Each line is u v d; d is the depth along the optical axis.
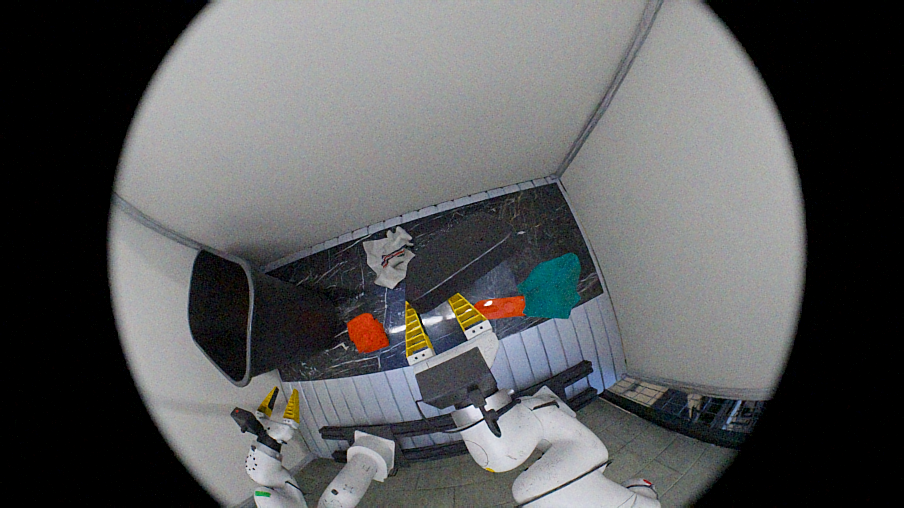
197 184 0.201
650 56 0.184
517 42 0.234
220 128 0.161
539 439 0.182
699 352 0.241
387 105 0.306
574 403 0.487
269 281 0.325
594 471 0.102
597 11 0.148
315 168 0.371
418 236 0.677
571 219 0.694
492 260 0.279
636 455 0.354
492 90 0.333
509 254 0.281
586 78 0.317
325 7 0.104
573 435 0.161
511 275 0.642
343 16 0.130
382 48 0.202
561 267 0.626
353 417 0.518
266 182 0.330
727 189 0.153
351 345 0.580
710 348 0.207
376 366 0.564
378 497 0.496
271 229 0.479
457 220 0.691
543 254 0.659
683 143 0.226
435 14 0.170
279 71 0.156
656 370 0.394
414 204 0.663
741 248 0.138
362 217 0.627
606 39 0.207
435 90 0.306
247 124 0.195
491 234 0.308
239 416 0.167
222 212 0.312
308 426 0.479
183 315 0.214
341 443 0.471
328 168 0.388
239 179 0.276
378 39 0.185
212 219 0.304
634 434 0.484
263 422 0.232
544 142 0.533
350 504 0.179
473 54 0.250
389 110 0.317
